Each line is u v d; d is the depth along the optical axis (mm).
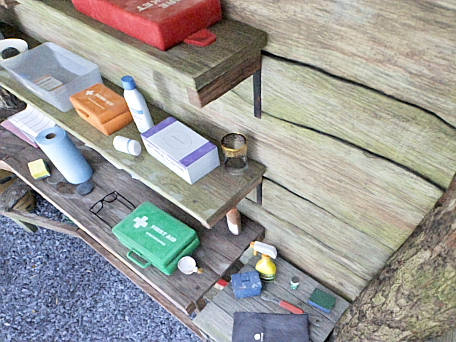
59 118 955
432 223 445
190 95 541
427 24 408
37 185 1228
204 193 801
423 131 515
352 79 530
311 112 628
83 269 2073
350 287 1060
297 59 567
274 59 602
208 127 899
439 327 573
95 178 1249
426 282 484
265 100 683
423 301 517
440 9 390
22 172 1264
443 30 402
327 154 689
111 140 904
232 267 1573
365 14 444
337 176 714
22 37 1208
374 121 556
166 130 827
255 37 544
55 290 1993
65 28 1013
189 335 1842
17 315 1928
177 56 512
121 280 2033
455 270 422
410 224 679
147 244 982
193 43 529
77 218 1145
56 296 1985
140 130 910
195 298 985
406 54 447
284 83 620
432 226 436
